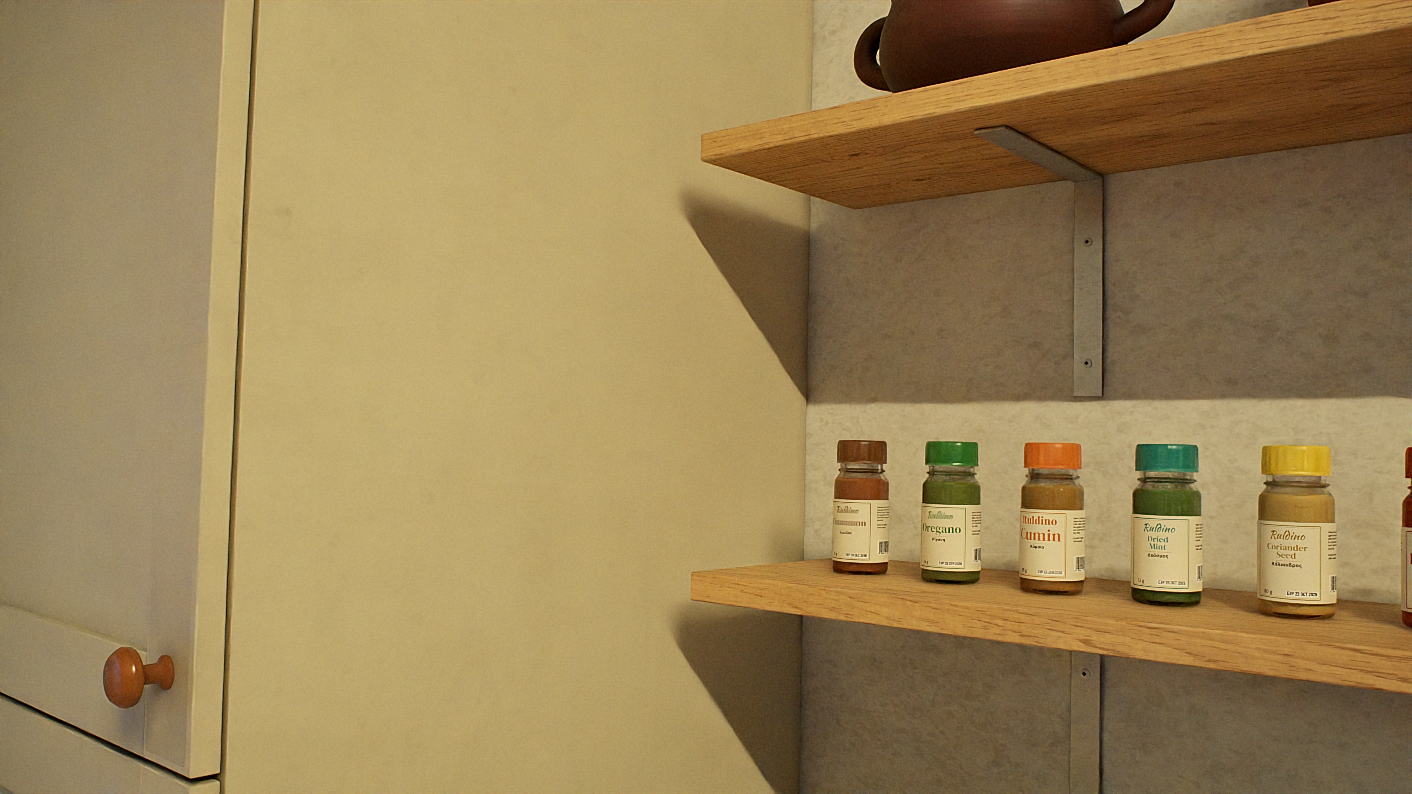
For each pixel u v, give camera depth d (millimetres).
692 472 958
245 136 665
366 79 725
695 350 963
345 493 709
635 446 906
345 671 707
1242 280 837
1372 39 600
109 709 707
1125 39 787
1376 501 772
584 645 861
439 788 758
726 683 987
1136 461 748
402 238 744
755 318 1026
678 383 946
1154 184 883
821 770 1053
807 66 1094
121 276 748
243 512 658
